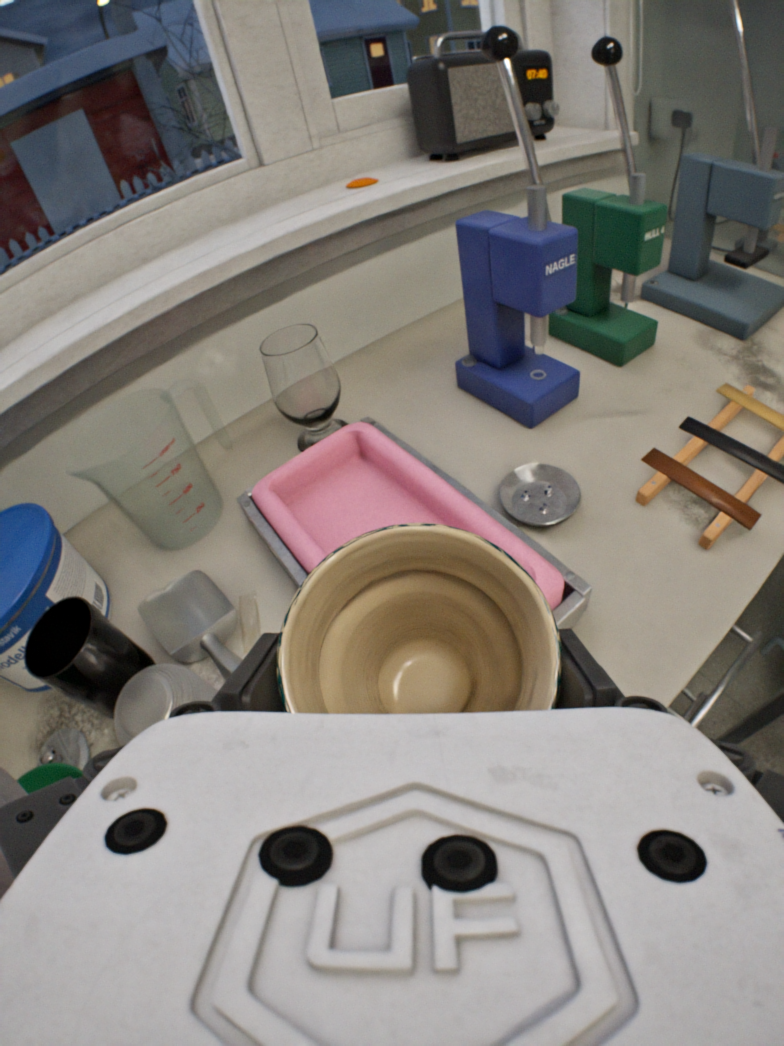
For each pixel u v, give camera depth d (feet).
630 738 0.217
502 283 1.475
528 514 1.512
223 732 0.230
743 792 0.172
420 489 1.478
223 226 1.905
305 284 1.975
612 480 1.556
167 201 1.742
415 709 0.721
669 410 1.729
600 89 2.195
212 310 1.760
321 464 1.658
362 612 0.572
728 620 1.181
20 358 1.410
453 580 0.567
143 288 1.532
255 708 0.361
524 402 1.694
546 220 1.298
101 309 1.509
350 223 1.734
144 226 1.713
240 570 1.572
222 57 1.471
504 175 2.174
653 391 1.812
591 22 1.909
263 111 1.691
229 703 0.345
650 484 1.452
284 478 1.596
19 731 1.291
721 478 1.484
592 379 1.912
